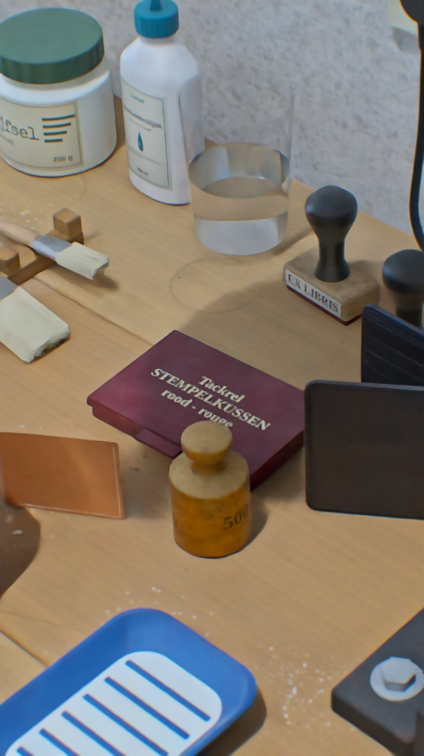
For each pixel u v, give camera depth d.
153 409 1.018
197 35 1.249
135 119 1.174
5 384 1.066
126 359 1.079
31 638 0.912
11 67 1.186
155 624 0.893
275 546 0.954
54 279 1.143
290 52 1.192
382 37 1.126
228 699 0.863
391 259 1.017
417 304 1.023
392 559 0.943
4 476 0.972
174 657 0.885
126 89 1.168
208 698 0.866
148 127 1.167
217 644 0.903
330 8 1.146
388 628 0.907
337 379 1.056
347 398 0.920
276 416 1.009
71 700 0.869
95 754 0.844
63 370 1.073
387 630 0.906
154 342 1.090
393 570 0.937
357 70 1.156
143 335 1.096
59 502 0.976
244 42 1.219
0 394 1.059
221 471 0.929
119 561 0.951
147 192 1.204
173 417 1.012
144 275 1.142
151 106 1.155
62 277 1.144
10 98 1.199
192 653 0.881
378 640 0.901
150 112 1.159
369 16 1.125
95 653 0.882
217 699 0.866
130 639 0.893
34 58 1.182
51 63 1.178
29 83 1.188
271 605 0.922
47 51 1.188
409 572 0.935
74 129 1.208
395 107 1.148
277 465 0.995
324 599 0.924
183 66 1.143
